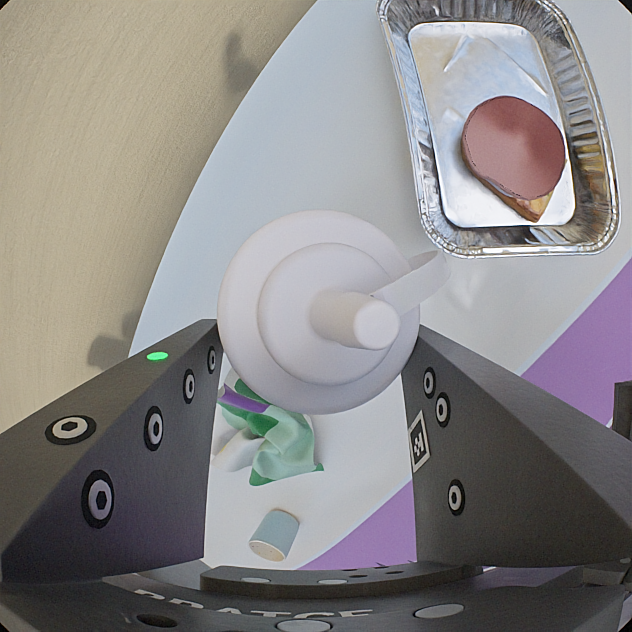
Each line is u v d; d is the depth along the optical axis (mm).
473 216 233
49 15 93
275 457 345
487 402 52
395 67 176
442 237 209
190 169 422
